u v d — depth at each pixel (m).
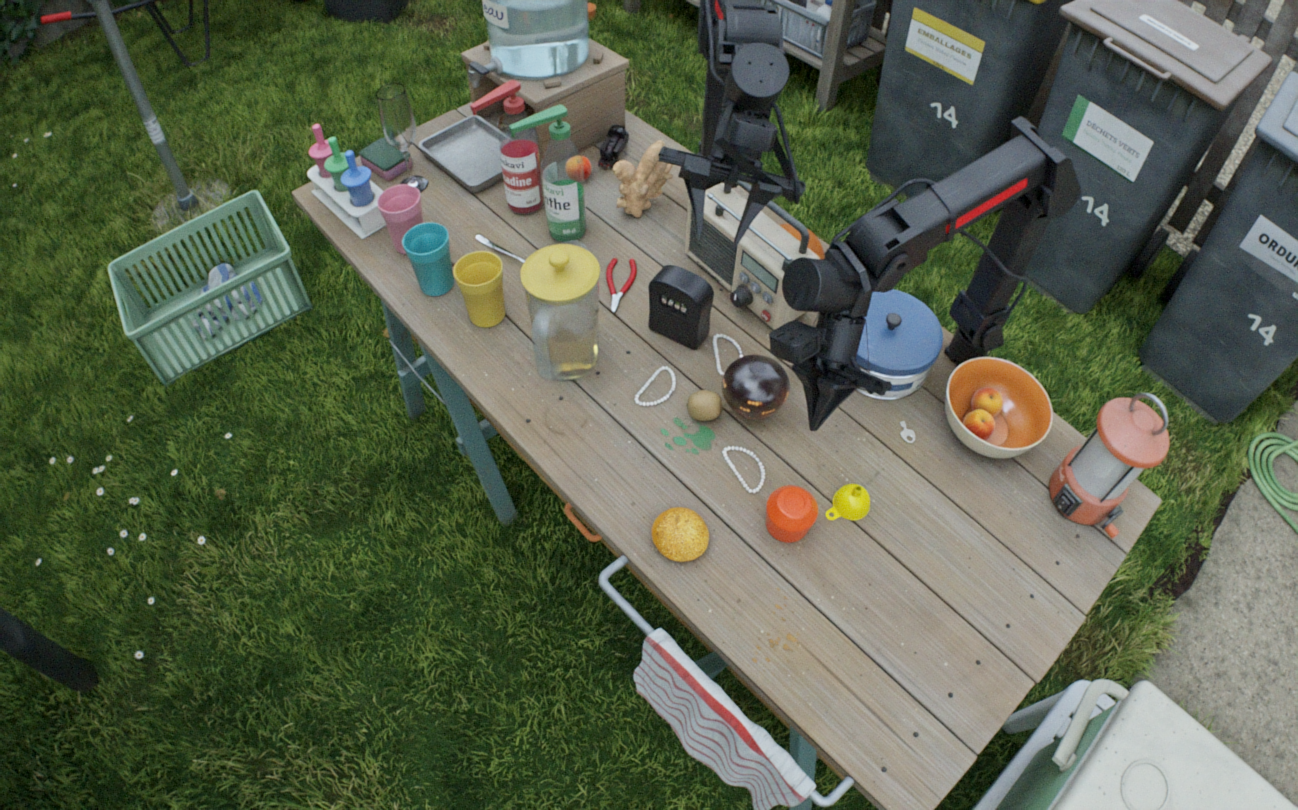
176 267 2.399
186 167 2.687
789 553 1.038
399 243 1.319
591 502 1.076
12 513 1.845
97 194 2.622
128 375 2.106
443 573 1.823
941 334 1.164
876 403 1.181
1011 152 0.872
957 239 2.533
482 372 1.199
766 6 0.884
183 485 1.928
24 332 2.218
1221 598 1.787
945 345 1.252
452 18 3.285
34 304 2.271
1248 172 1.619
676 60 3.117
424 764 1.562
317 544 1.819
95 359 2.156
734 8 0.888
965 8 1.984
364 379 2.139
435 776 1.549
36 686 1.557
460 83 2.990
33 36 3.311
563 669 1.700
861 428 1.155
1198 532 1.902
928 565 1.029
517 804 1.524
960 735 0.895
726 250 1.241
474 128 1.556
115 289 2.001
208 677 1.637
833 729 0.902
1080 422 2.104
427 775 1.549
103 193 2.643
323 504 1.916
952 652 0.958
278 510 1.900
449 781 1.544
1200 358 2.027
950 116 2.265
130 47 3.282
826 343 0.936
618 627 1.761
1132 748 0.935
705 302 1.155
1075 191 0.907
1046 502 1.086
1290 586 1.798
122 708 1.571
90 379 2.123
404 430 2.051
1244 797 0.879
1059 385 2.182
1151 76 1.679
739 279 1.251
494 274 1.227
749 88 0.805
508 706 1.621
